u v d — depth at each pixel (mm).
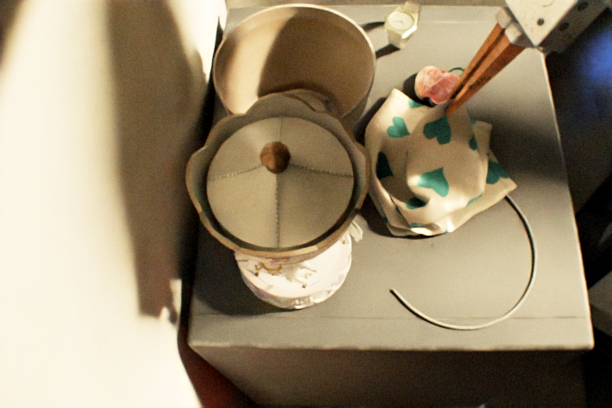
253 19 605
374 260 592
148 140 490
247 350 572
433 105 663
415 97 676
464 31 716
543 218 602
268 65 657
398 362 609
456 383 743
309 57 658
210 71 723
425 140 569
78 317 354
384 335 558
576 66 1883
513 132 649
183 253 604
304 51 654
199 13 659
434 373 671
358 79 626
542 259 583
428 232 592
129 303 445
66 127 338
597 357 1336
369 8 740
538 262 582
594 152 1738
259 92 661
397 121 655
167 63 541
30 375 293
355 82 632
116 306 418
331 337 560
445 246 594
